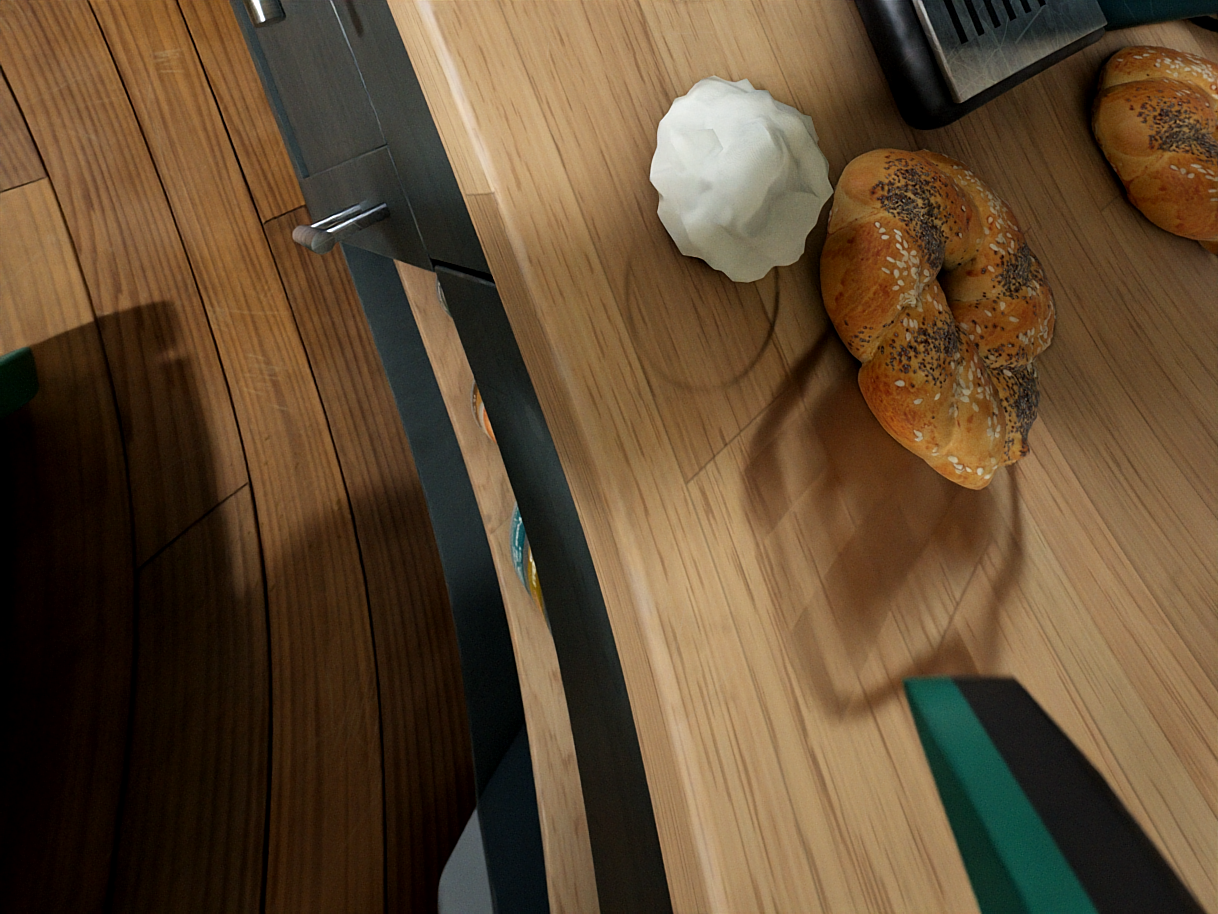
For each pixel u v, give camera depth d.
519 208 0.176
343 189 0.527
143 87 0.898
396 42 0.269
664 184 0.180
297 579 0.871
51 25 0.875
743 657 0.178
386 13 0.268
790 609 0.187
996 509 0.228
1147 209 0.295
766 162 0.162
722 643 0.176
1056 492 0.241
